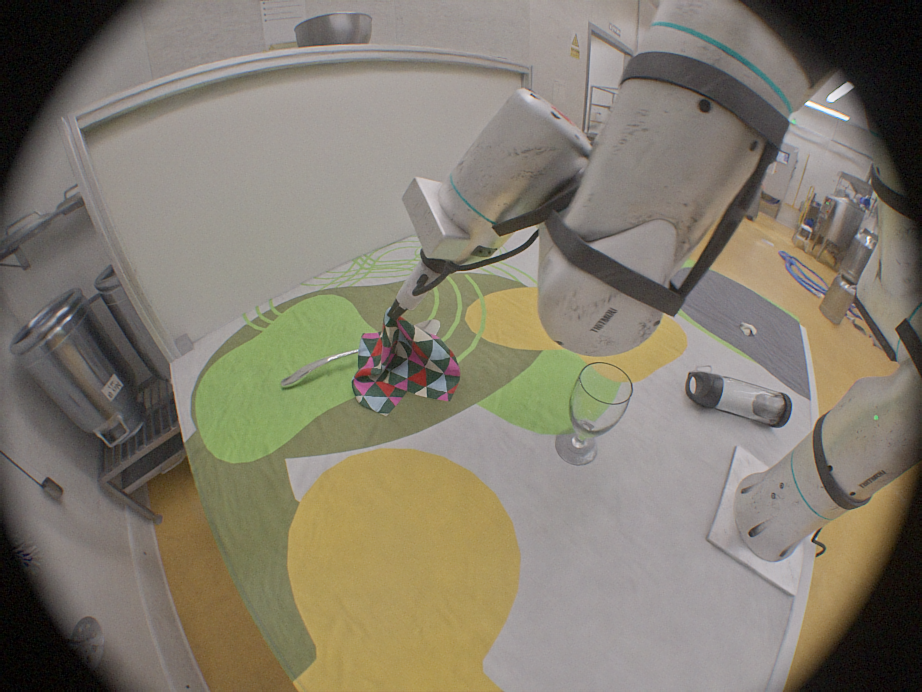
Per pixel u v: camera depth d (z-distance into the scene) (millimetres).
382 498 418
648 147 138
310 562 344
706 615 250
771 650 180
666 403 518
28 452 441
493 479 438
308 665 243
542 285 225
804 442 254
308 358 633
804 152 3896
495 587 326
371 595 318
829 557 675
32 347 449
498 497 417
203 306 678
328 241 872
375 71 665
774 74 70
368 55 593
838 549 679
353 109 697
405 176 939
